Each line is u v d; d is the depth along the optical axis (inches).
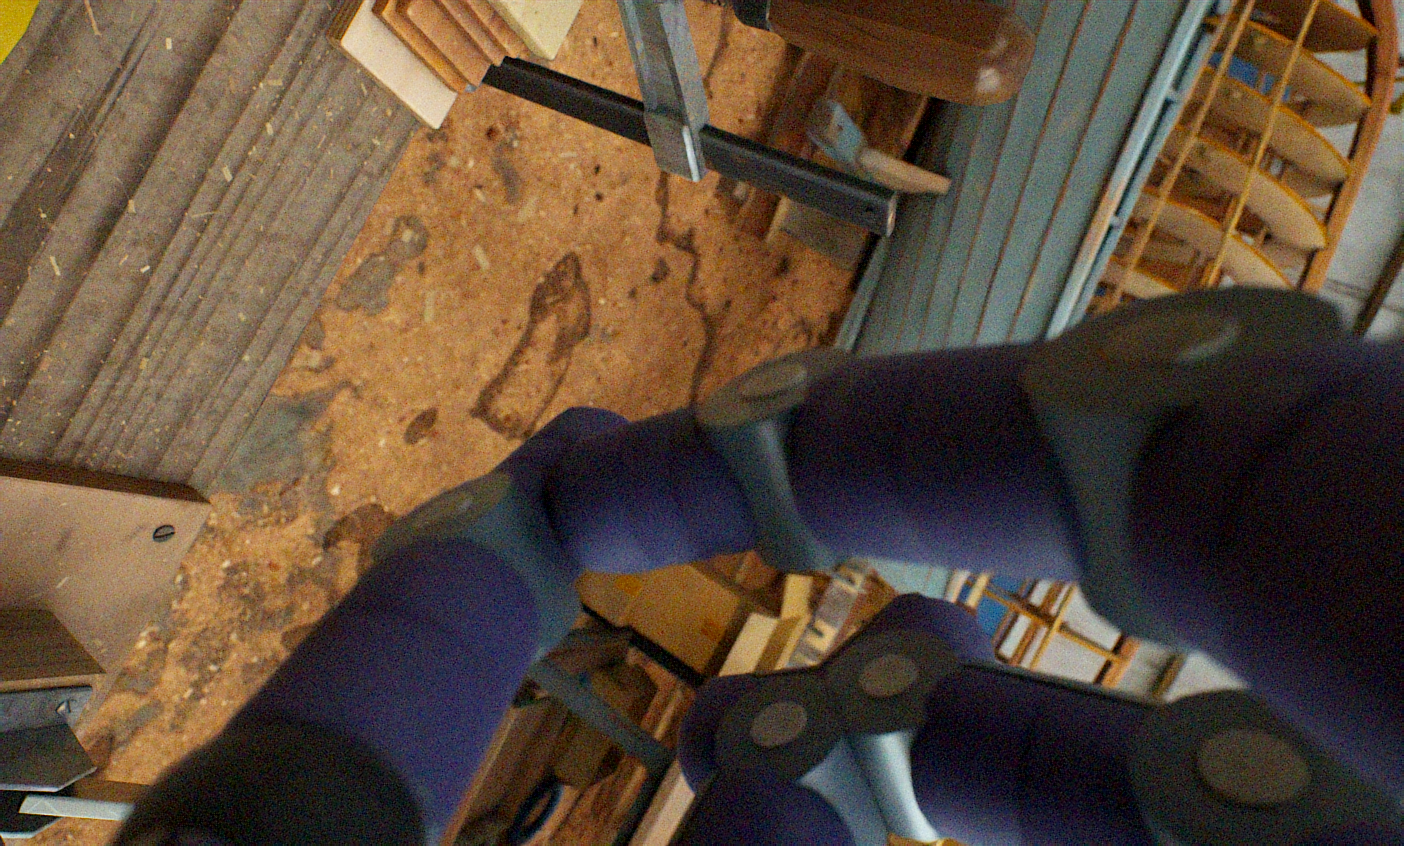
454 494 3.87
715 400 3.54
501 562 3.36
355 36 11.57
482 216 57.90
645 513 3.48
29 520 10.47
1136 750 3.05
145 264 10.95
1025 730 3.36
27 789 9.03
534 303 67.47
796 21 9.95
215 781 2.15
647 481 3.46
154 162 10.48
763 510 3.31
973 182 83.16
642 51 12.53
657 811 62.74
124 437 11.76
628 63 64.06
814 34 9.88
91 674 10.41
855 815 3.84
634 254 77.20
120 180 10.24
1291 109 178.22
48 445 10.92
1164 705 3.18
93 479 11.30
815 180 12.62
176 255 11.24
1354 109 169.07
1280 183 152.32
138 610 12.45
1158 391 2.00
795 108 83.10
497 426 70.73
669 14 11.61
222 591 52.94
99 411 11.29
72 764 9.65
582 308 73.80
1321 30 174.52
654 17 11.60
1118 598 2.32
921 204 92.13
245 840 2.02
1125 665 150.56
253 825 2.04
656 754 66.34
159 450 12.32
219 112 10.89
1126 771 3.01
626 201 72.21
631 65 64.48
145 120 10.18
